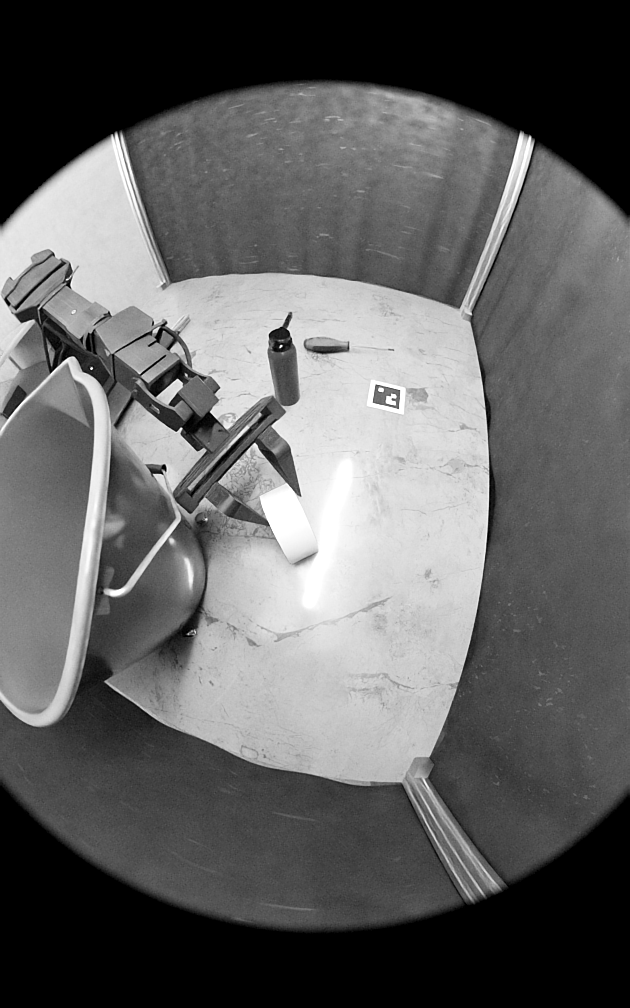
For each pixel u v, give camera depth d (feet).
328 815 0.565
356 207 1.194
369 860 0.294
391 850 0.339
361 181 0.924
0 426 4.260
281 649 1.077
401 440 1.394
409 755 0.883
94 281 2.878
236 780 0.697
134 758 0.548
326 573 1.184
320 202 1.197
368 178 0.883
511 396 1.196
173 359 0.667
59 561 0.824
